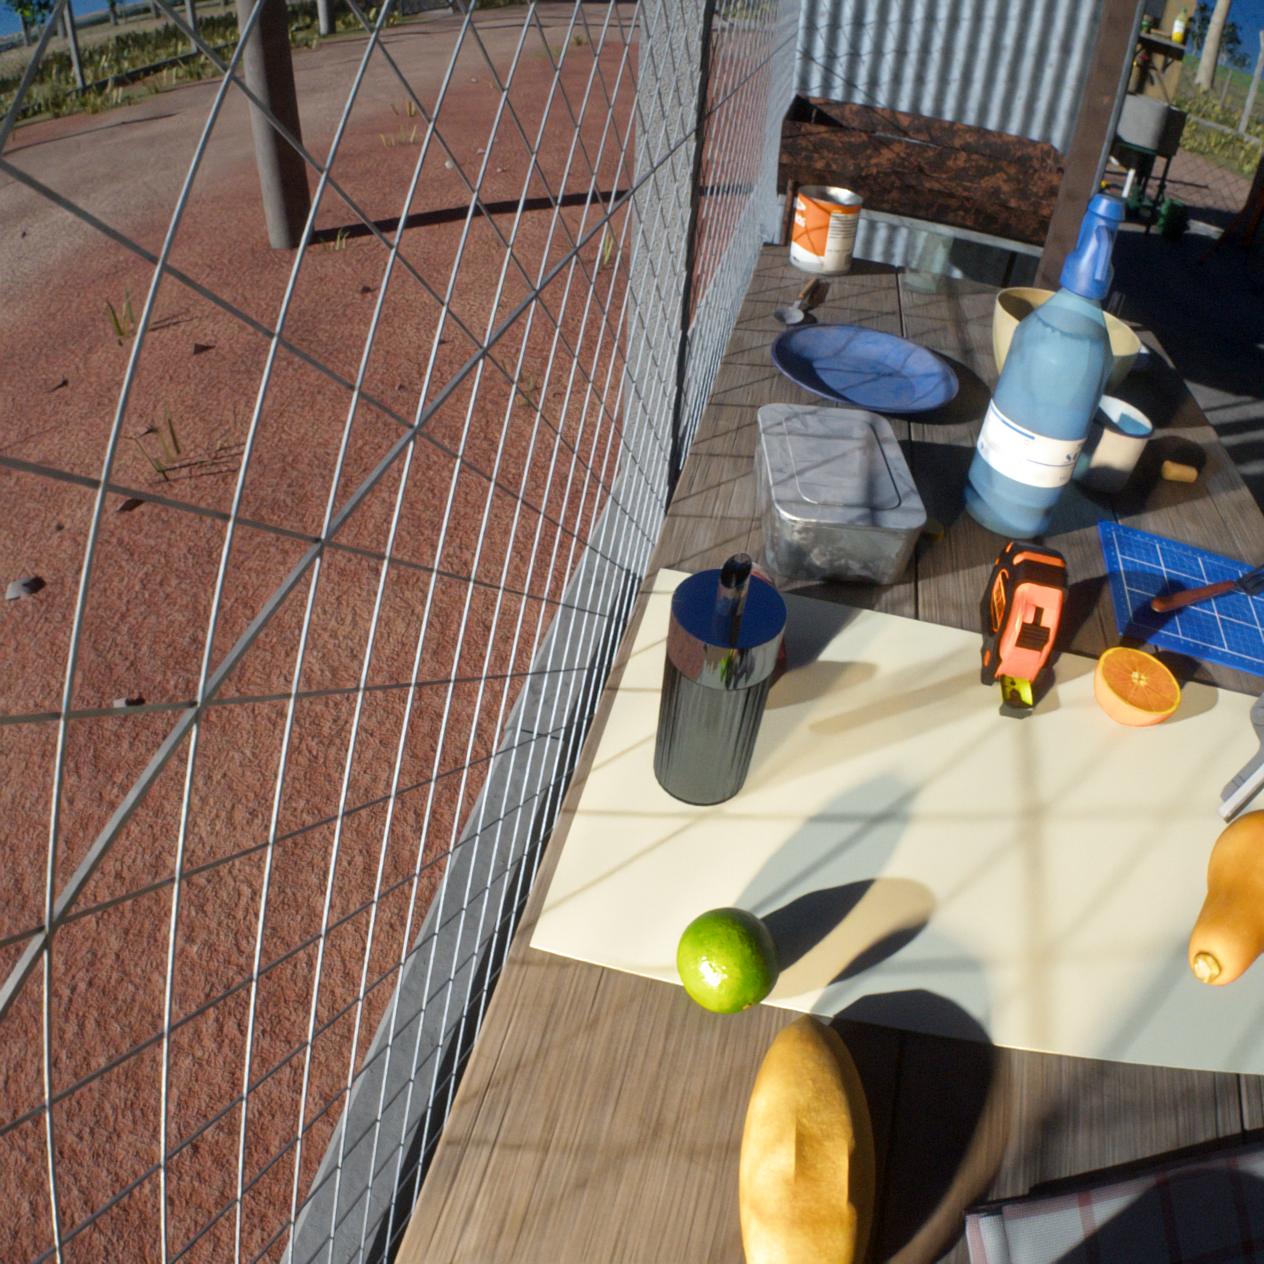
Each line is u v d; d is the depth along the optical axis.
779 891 0.476
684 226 1.204
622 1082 0.398
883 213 2.035
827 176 1.932
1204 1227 0.308
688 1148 0.373
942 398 0.879
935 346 1.026
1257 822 0.333
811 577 0.670
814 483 0.658
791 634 0.629
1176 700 0.543
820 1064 0.366
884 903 0.470
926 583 0.680
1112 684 0.556
